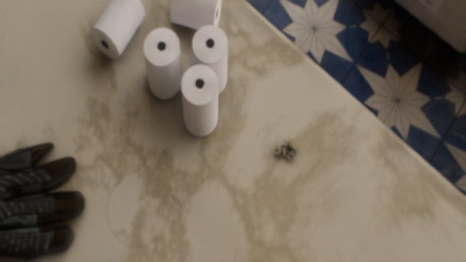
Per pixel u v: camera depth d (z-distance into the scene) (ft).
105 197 1.964
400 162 2.054
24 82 2.144
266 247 1.908
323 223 1.949
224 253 1.895
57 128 2.068
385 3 5.476
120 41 2.117
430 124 4.939
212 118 2.015
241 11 2.314
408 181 2.024
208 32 2.031
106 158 2.025
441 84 5.113
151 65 1.985
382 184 2.016
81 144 2.044
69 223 1.921
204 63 1.987
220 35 2.027
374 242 1.927
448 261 1.907
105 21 2.104
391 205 1.984
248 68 2.201
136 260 1.876
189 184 1.993
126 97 2.131
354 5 5.454
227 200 1.973
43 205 1.896
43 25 2.255
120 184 1.985
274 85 2.173
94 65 2.185
